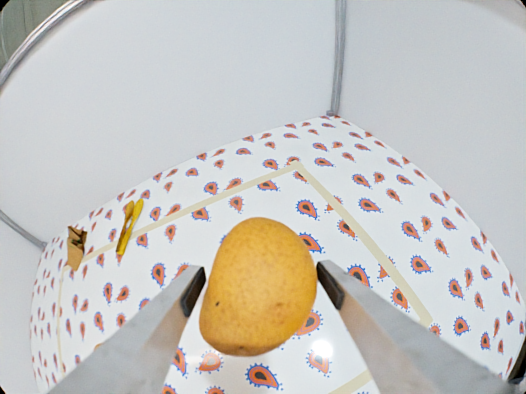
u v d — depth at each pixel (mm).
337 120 698
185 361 200
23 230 272
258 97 552
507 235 147
